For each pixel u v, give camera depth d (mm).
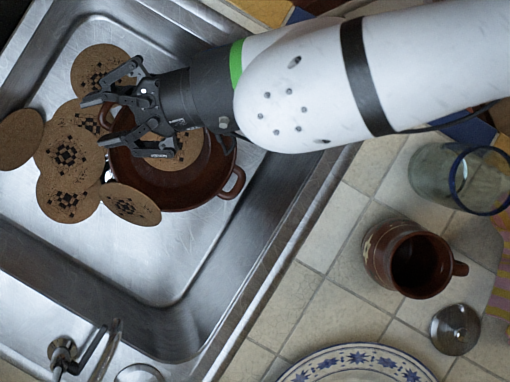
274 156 972
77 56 998
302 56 554
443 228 813
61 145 985
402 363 783
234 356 808
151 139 985
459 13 493
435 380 781
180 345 850
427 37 498
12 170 966
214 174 967
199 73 742
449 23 493
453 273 722
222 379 807
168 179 987
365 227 813
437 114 519
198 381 805
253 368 808
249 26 822
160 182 987
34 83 979
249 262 829
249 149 996
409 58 502
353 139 557
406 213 813
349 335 809
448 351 801
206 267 971
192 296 954
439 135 817
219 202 993
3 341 807
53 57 997
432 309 809
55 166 983
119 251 991
